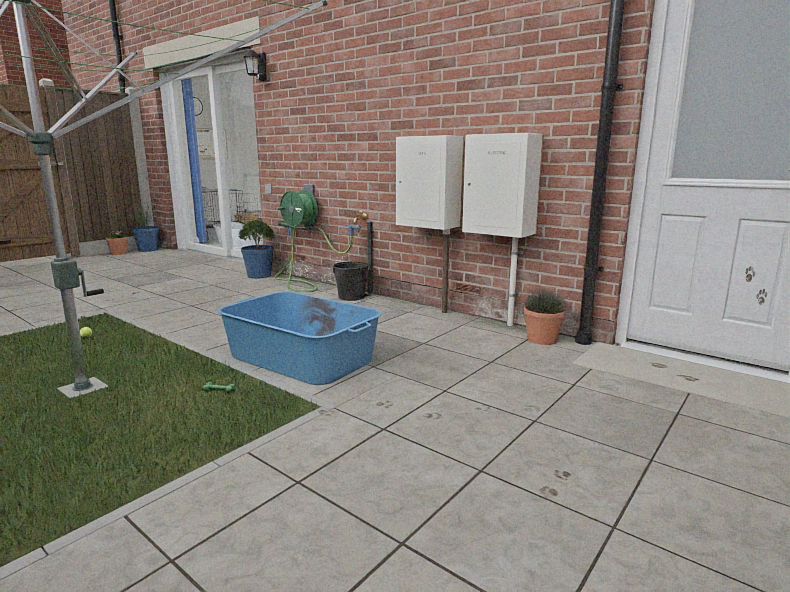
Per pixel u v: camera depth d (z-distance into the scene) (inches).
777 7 92.01
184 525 61.17
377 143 151.61
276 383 99.33
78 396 93.97
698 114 102.73
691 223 107.02
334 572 54.21
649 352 114.93
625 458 74.59
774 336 101.68
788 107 93.76
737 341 105.89
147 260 217.59
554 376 102.66
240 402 90.69
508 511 63.53
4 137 198.54
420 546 57.85
